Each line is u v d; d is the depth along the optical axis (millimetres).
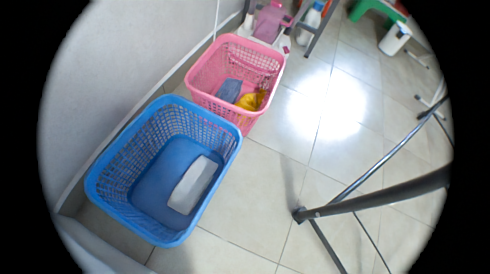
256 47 755
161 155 682
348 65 1216
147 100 679
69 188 476
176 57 741
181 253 553
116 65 475
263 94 845
